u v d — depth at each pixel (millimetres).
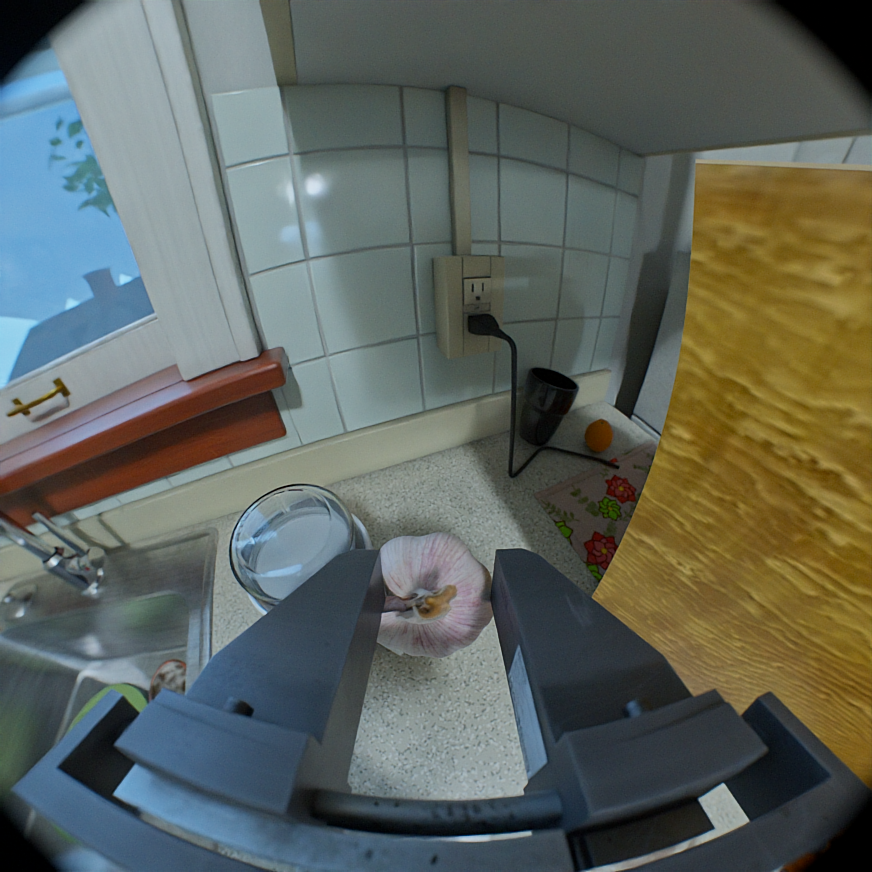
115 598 234
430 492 389
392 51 105
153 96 85
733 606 84
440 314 303
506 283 329
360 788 134
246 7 76
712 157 267
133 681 263
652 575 128
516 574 85
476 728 173
